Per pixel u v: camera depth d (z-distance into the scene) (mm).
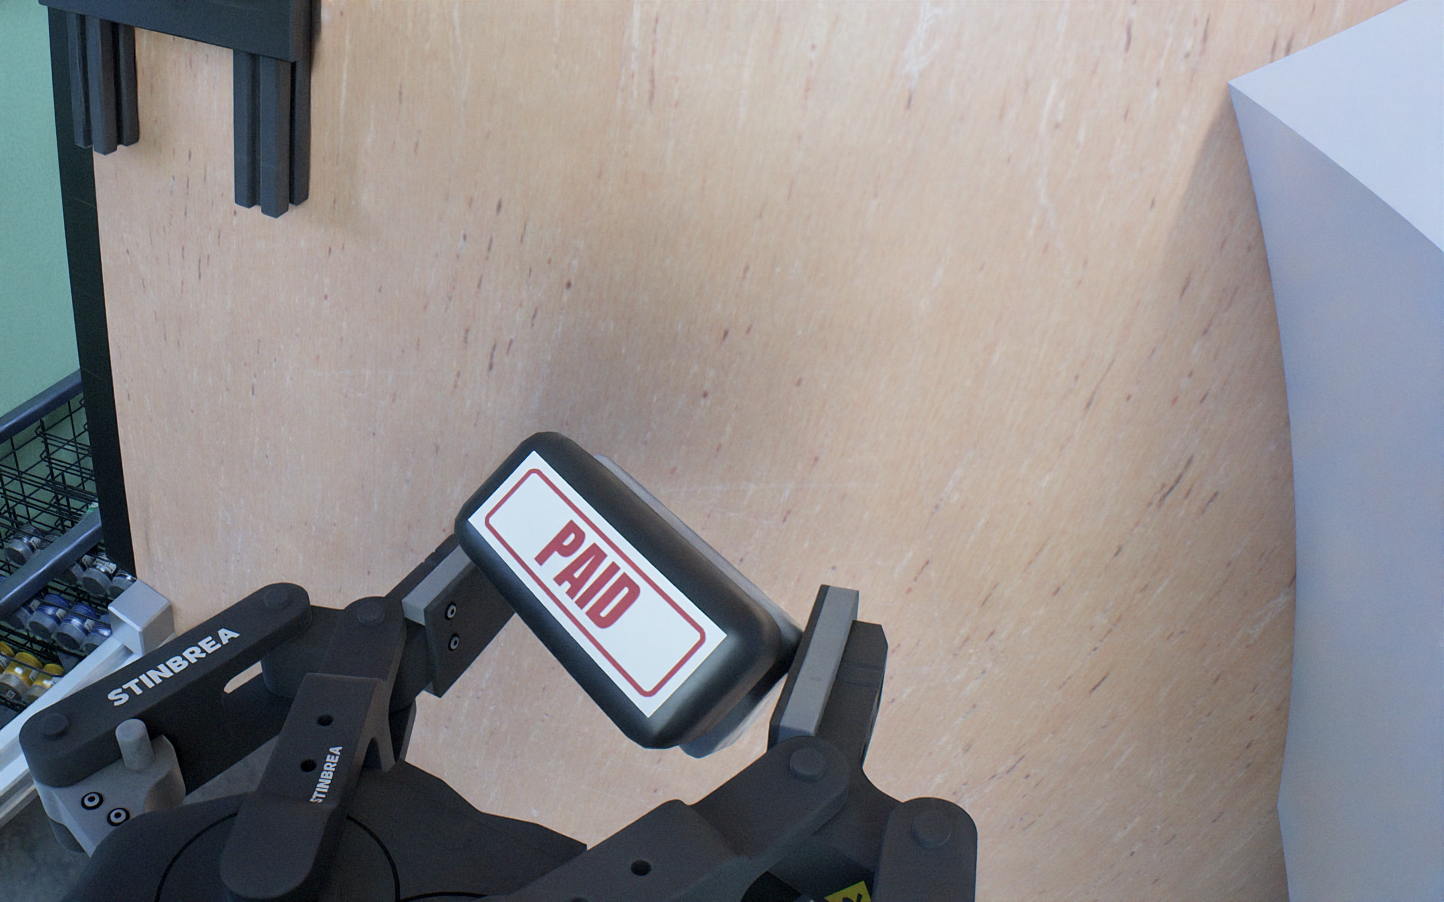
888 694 198
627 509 114
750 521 220
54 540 818
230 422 346
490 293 259
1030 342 169
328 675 113
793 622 114
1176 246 146
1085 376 161
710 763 239
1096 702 158
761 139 203
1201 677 138
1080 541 162
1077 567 163
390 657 120
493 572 118
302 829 80
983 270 174
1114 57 151
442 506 288
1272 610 126
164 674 120
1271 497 130
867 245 191
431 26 254
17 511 1022
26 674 649
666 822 74
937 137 178
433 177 264
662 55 215
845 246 194
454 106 255
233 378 339
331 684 110
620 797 264
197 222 332
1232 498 137
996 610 177
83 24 322
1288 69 122
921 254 183
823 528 206
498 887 74
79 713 111
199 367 350
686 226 219
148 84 332
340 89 278
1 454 995
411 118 264
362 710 104
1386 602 71
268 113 271
